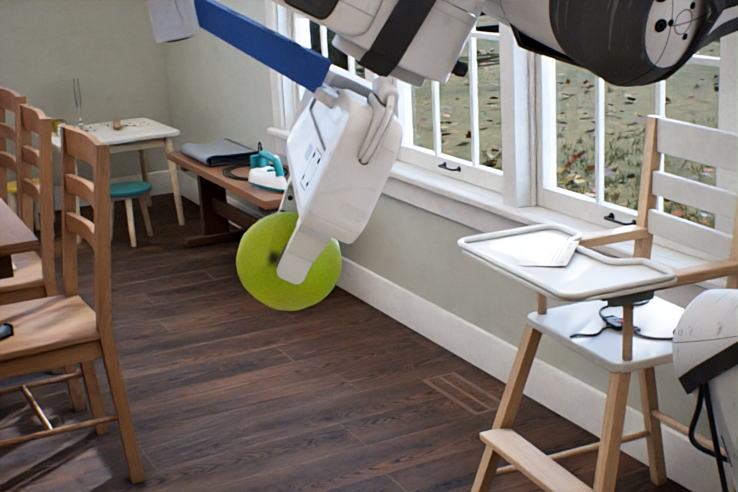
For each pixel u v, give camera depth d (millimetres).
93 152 2853
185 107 6260
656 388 2765
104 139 5589
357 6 655
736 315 946
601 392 3186
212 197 5425
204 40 5774
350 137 620
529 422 3334
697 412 970
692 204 2428
